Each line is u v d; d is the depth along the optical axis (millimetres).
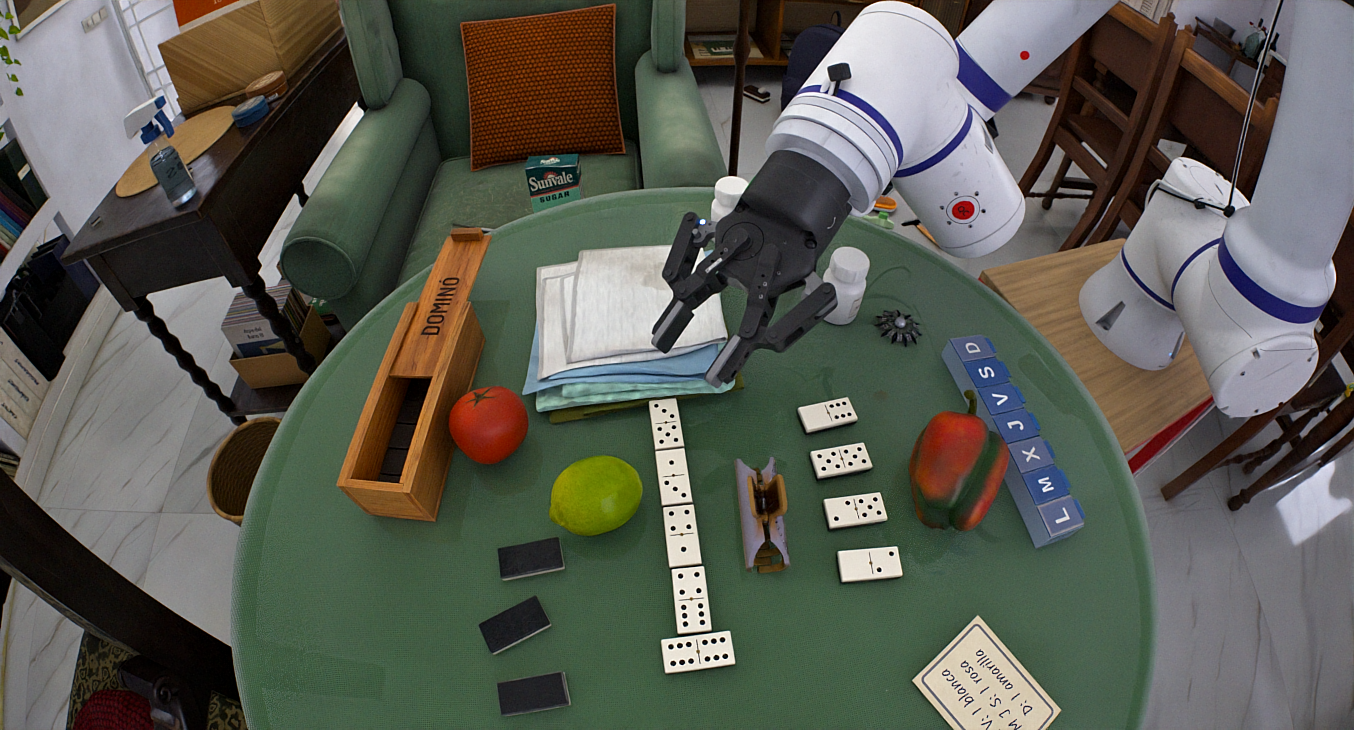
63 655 792
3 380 942
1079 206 1994
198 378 989
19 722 596
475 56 1097
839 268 497
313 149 1012
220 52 829
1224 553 1082
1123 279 691
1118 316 719
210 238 719
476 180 1185
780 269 391
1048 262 846
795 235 393
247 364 1078
